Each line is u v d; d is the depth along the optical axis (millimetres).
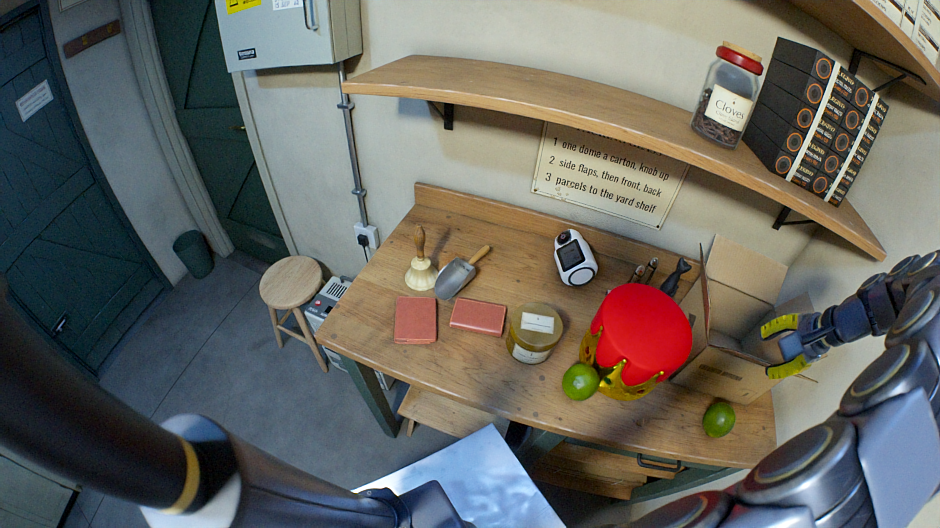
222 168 1448
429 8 594
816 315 227
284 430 1243
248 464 86
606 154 688
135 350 1379
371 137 898
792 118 308
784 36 331
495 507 496
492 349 654
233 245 2019
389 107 811
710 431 474
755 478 71
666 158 631
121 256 1355
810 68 244
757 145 415
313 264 1357
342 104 819
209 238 1897
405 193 1001
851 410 56
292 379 1427
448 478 535
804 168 341
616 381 539
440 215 950
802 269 573
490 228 917
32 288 742
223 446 82
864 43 182
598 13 490
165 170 1487
